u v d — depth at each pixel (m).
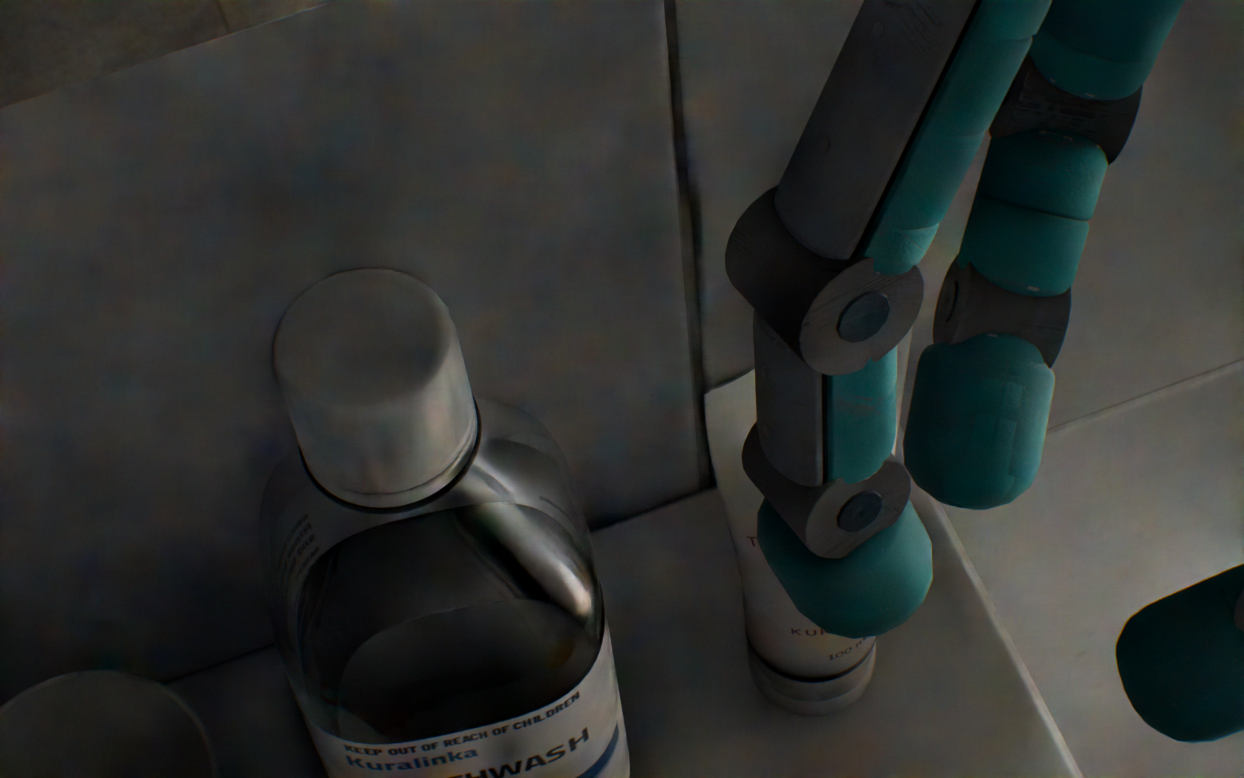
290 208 0.535
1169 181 0.661
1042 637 0.892
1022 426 0.428
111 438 0.581
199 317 0.555
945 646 0.667
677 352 0.641
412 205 0.550
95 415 0.572
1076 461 0.782
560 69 0.530
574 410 0.647
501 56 0.519
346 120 0.518
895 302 0.344
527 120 0.540
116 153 0.501
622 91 0.544
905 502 0.376
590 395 0.643
